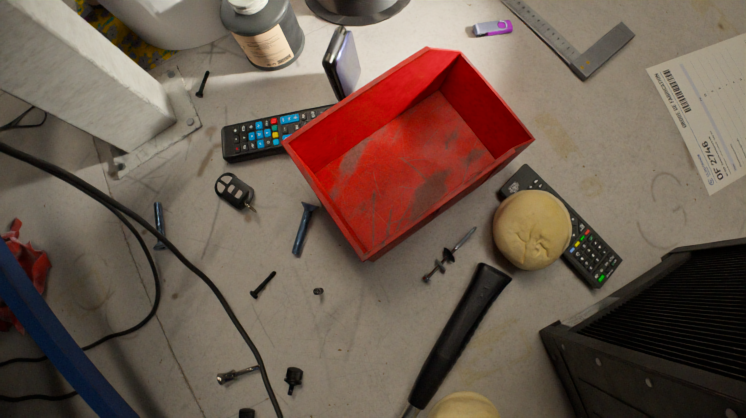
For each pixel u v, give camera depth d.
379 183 0.500
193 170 0.521
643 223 0.477
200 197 0.514
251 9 0.428
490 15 0.536
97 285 0.502
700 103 0.499
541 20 0.526
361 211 0.495
